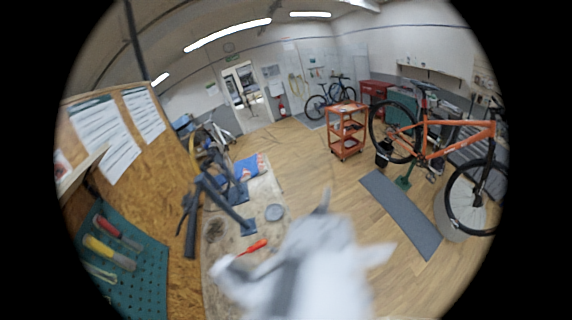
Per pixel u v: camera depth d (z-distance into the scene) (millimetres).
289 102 3819
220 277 67
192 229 238
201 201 842
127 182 281
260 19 1322
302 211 1550
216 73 2759
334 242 110
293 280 52
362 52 2377
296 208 1608
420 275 384
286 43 2794
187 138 2900
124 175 273
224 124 3593
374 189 1426
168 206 495
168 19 614
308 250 106
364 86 2517
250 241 566
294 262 65
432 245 518
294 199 1727
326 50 3125
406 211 999
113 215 154
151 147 501
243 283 61
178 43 1417
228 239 593
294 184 1936
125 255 124
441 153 501
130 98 342
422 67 1043
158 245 296
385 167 1612
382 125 2431
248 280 64
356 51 2536
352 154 2057
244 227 603
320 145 2499
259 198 782
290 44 2834
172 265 305
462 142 290
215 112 3321
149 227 310
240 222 569
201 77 2670
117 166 243
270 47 2770
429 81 1129
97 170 137
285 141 2961
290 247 114
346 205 1420
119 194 220
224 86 3016
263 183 876
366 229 1095
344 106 1673
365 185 1526
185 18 725
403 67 1562
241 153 3091
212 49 2350
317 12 1880
